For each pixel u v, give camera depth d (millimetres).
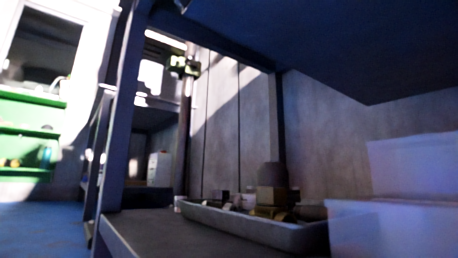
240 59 909
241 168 1200
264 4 280
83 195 2069
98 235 484
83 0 2477
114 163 535
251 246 286
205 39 798
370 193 669
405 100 634
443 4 265
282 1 274
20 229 955
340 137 780
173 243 290
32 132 1947
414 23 301
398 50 365
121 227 368
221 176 1339
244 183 1158
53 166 2045
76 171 2158
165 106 1625
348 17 296
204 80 1757
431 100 584
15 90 1844
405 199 202
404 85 498
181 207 486
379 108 690
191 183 1637
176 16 741
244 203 441
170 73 1713
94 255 472
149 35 1062
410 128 613
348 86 515
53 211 1455
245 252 261
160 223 415
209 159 1487
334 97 826
